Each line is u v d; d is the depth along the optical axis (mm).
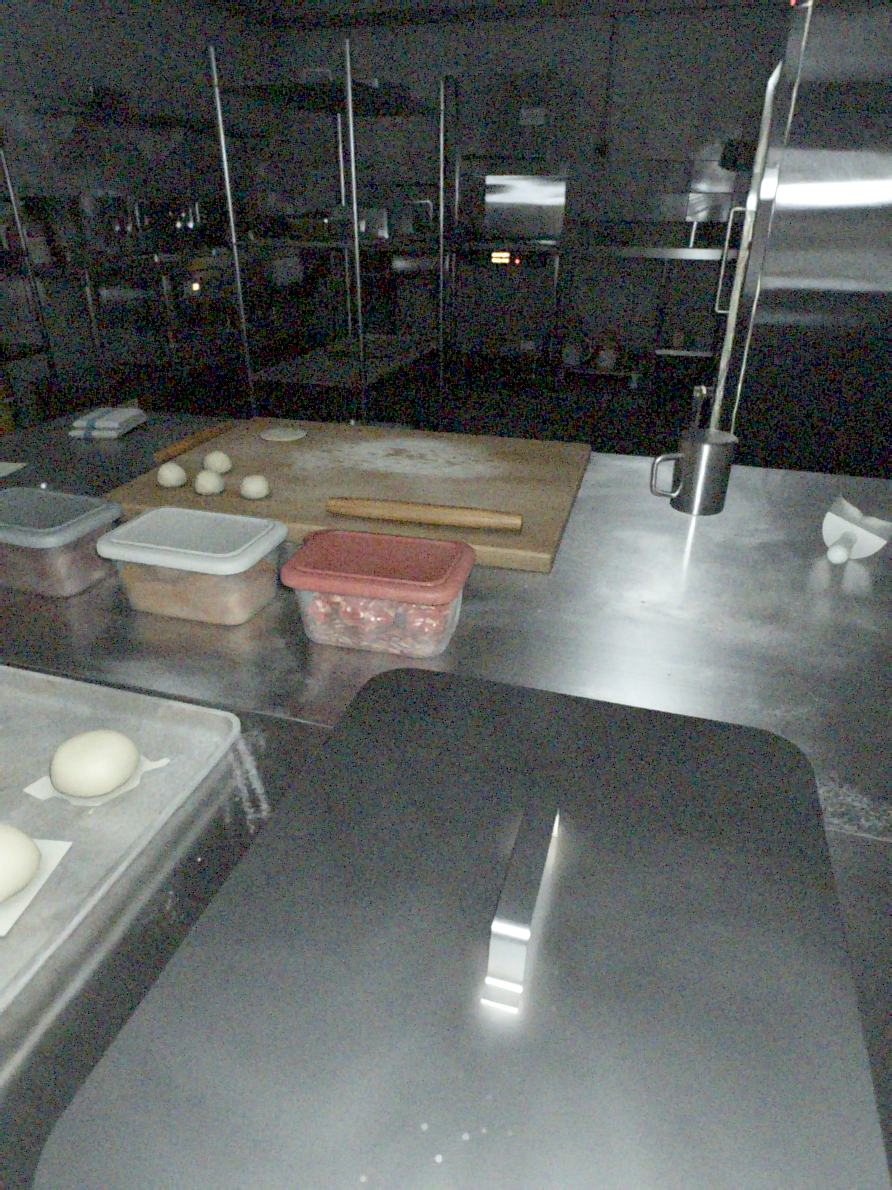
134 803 521
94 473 1144
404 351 3040
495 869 346
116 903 452
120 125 4237
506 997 289
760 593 809
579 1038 277
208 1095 259
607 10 4955
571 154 5425
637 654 700
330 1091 260
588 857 353
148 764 556
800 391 2237
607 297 5781
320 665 681
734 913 326
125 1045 274
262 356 6003
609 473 1156
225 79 5075
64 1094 356
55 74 3777
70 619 752
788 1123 252
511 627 743
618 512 1014
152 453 1233
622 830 368
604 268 5696
